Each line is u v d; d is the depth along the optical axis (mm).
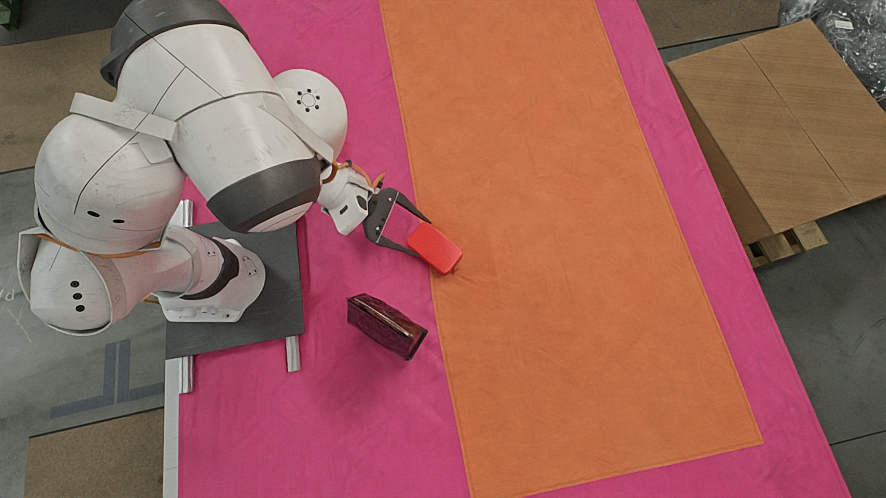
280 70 1029
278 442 769
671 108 988
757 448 760
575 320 833
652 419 776
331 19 1078
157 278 550
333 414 783
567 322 832
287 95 390
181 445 768
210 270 673
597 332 826
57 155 291
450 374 803
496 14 1078
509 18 1074
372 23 1073
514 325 831
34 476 1546
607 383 796
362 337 827
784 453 758
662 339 821
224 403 790
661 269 865
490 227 895
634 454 758
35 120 2028
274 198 329
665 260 871
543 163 943
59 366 1673
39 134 2003
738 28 2175
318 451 763
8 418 1614
